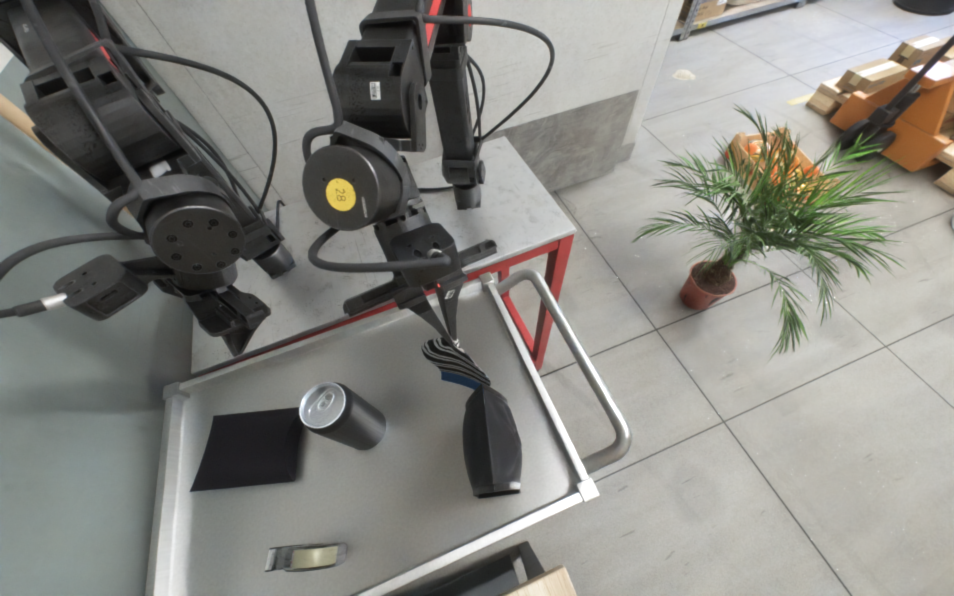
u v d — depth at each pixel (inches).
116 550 19.88
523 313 64.71
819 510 46.50
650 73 67.58
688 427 52.81
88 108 9.44
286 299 26.94
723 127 89.27
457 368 17.50
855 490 47.41
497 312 26.64
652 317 62.69
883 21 112.11
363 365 25.08
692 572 43.98
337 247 29.40
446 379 19.61
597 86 62.14
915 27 109.00
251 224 23.31
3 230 20.04
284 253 27.44
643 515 47.40
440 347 15.97
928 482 47.38
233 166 53.35
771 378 55.84
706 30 116.07
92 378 21.96
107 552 19.42
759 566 43.89
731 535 45.68
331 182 10.10
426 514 20.06
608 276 67.82
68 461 19.15
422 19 12.31
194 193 11.12
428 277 10.72
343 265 8.80
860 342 58.01
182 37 40.15
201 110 46.30
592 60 57.82
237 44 42.36
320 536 19.81
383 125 11.77
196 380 24.20
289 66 45.96
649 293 65.30
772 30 113.42
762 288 64.40
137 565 20.67
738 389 55.26
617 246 71.49
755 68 102.48
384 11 12.84
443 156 25.57
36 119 9.42
